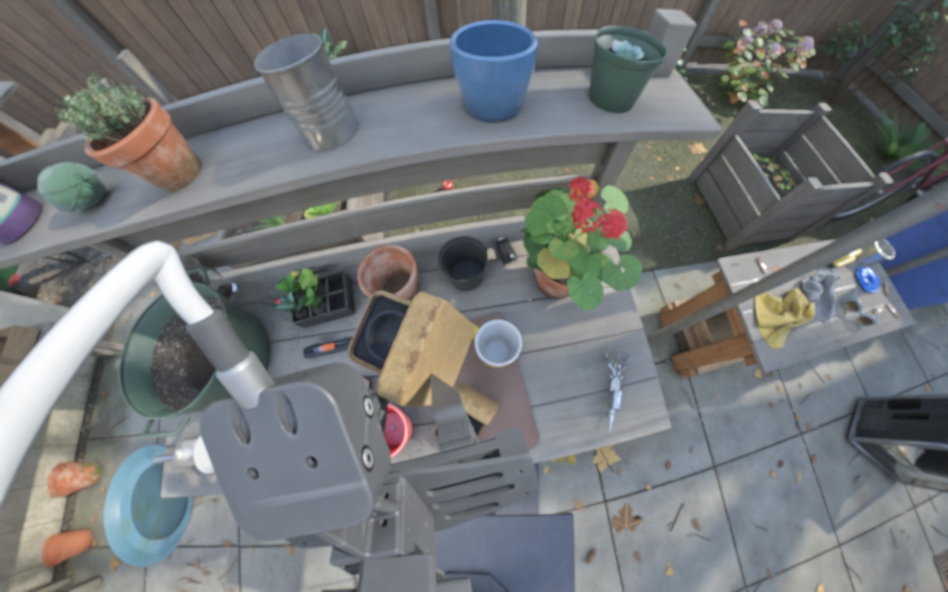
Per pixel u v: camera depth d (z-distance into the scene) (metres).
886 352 1.443
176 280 0.055
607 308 0.695
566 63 0.386
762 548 1.122
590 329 0.678
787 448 1.284
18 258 0.305
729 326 1.389
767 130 1.504
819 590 1.028
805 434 1.303
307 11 1.671
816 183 1.107
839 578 1.042
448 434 0.161
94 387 1.438
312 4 1.641
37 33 1.282
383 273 0.687
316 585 1.114
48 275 1.752
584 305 0.458
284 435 0.071
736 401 1.388
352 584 1.121
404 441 0.510
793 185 1.558
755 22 2.077
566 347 0.665
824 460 1.248
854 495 1.173
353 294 0.717
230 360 0.065
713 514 1.196
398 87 0.380
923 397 1.045
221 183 0.327
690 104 0.367
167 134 0.279
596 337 0.671
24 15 1.192
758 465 1.264
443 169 0.553
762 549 1.121
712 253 1.709
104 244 0.473
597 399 0.622
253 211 0.536
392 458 0.583
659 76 0.388
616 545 1.172
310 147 0.336
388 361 0.214
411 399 0.219
